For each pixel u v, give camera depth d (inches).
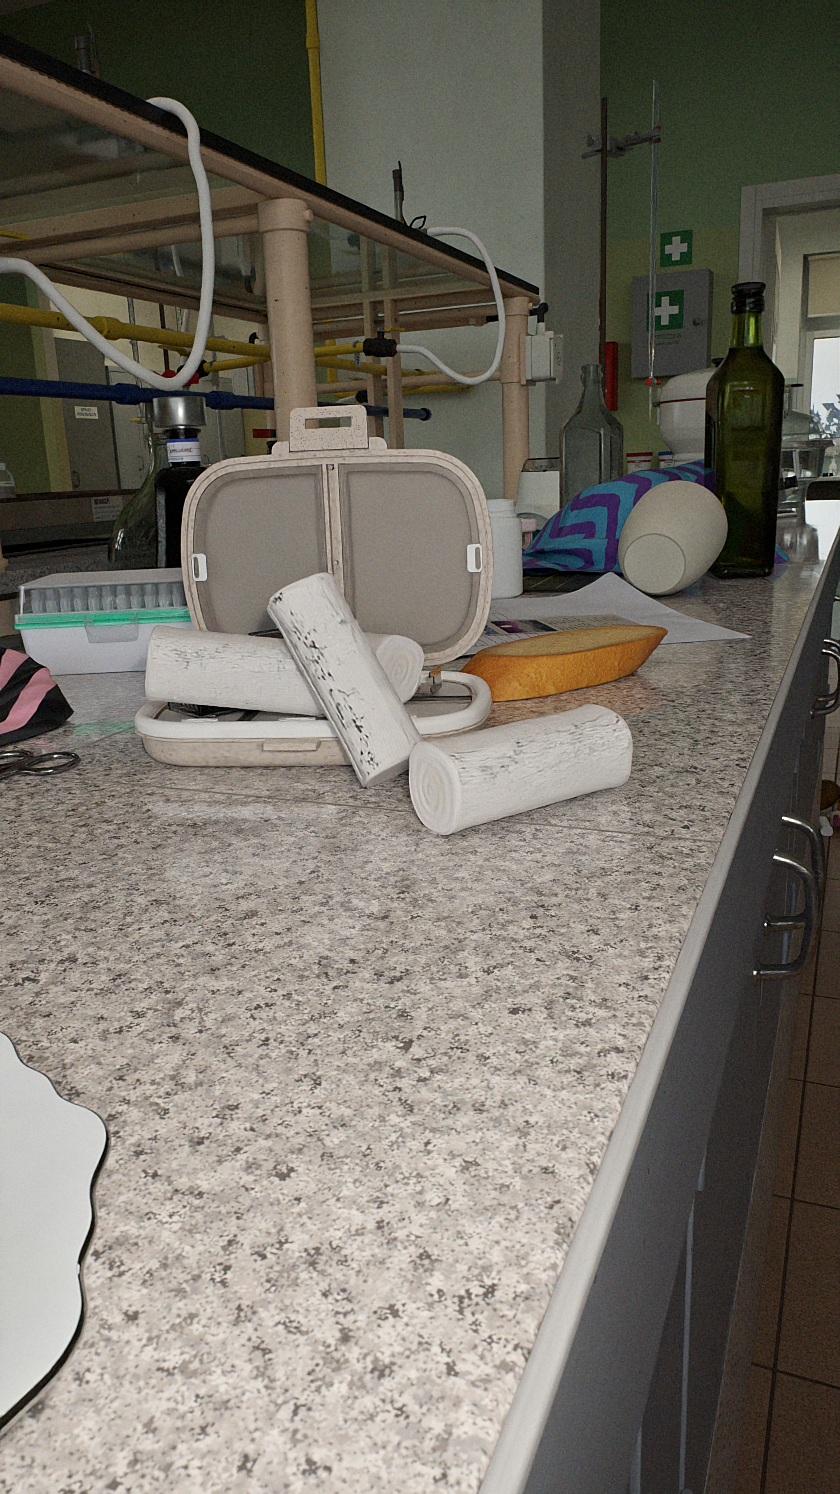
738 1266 34.30
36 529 72.85
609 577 36.73
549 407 107.66
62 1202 6.31
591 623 30.49
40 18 231.99
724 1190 27.08
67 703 21.44
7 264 37.21
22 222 55.80
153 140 40.60
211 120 222.36
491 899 11.76
